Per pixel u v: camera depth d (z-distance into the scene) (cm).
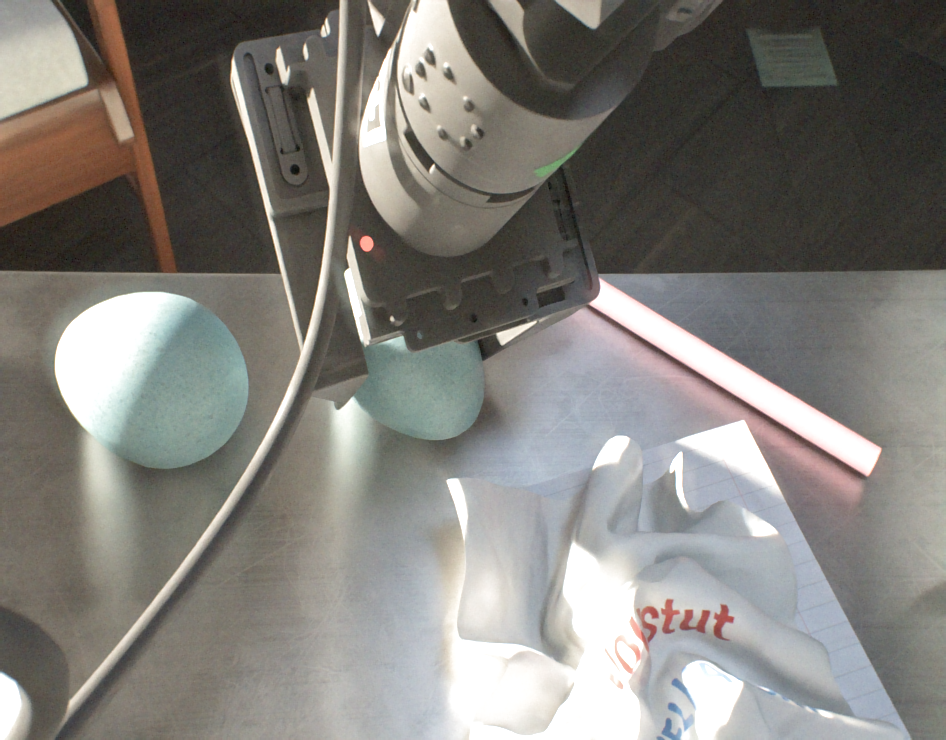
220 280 48.1
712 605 34.7
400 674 38.5
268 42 34.5
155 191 146.7
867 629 40.9
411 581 40.5
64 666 16.5
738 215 182.0
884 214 184.2
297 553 40.8
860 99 200.4
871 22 213.1
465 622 36.5
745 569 37.9
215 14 201.4
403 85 26.8
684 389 46.5
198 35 197.8
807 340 48.5
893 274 51.1
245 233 172.0
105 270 165.7
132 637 25.9
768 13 213.2
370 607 39.8
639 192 183.9
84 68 129.2
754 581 38.1
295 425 30.6
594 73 24.3
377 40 33.9
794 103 198.9
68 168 137.0
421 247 32.8
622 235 177.8
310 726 37.3
